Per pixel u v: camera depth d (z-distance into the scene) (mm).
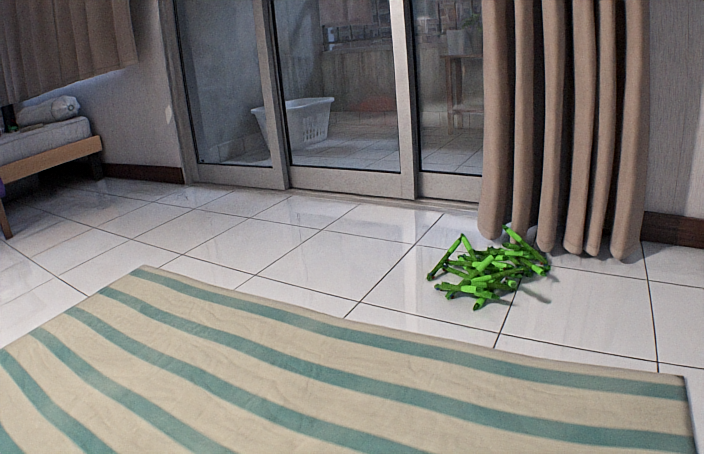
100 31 1662
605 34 734
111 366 721
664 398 512
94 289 1026
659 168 927
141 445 544
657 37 814
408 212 1349
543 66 959
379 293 920
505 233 1139
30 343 781
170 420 596
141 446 542
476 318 798
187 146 1877
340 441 551
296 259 1109
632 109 764
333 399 631
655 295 771
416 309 850
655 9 790
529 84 870
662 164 919
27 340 792
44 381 670
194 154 1872
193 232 1352
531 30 830
